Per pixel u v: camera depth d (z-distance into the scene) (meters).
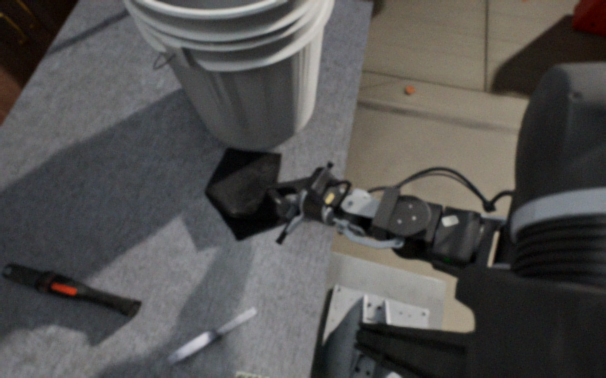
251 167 0.681
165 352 0.566
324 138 0.718
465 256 0.386
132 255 0.627
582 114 0.175
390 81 1.668
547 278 0.169
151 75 0.783
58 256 0.627
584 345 0.129
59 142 0.717
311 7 0.424
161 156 0.704
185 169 0.692
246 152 0.702
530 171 0.206
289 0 0.396
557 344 0.142
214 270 0.616
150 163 0.698
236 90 0.513
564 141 0.178
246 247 0.631
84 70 0.789
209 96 0.542
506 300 0.186
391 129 1.565
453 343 0.291
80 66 0.793
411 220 0.426
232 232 0.630
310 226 0.646
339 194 0.498
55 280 0.577
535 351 0.154
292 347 0.568
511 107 1.607
